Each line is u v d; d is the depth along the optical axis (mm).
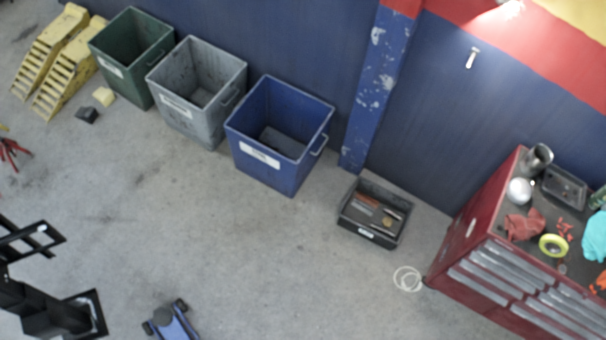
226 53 2629
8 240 1366
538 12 1366
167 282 2464
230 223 2668
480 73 1763
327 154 2941
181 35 2854
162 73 2633
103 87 3091
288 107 2705
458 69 1819
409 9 1608
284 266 2567
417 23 1750
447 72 1871
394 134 2449
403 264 2619
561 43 1401
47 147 2818
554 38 1405
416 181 2691
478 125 2011
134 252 2530
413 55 1908
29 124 2899
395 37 1766
